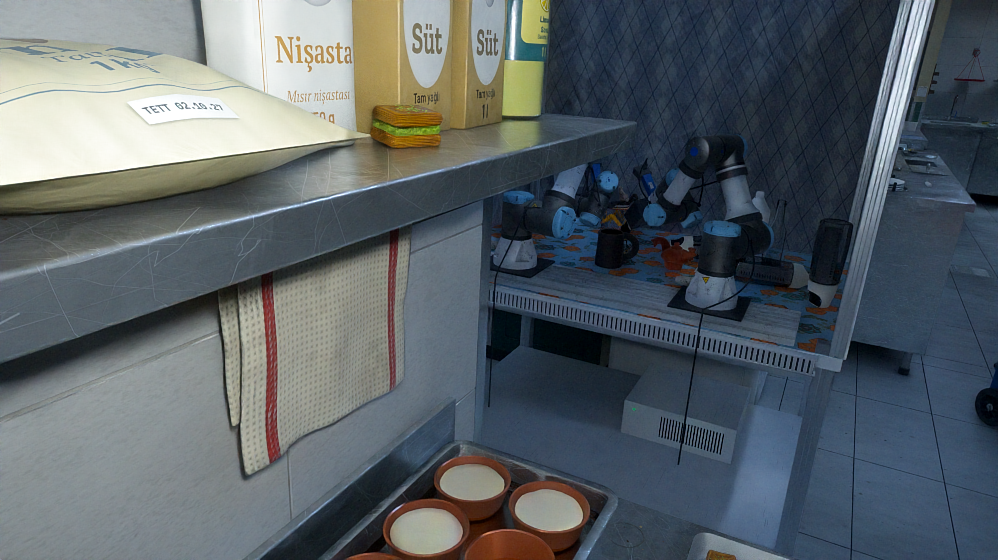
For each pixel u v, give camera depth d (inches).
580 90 103.22
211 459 26.86
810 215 93.63
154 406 24.01
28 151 8.80
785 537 69.82
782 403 122.56
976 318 169.96
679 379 97.69
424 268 38.31
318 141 12.61
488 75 26.15
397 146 19.62
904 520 93.06
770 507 79.03
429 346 40.54
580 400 100.58
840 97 88.25
